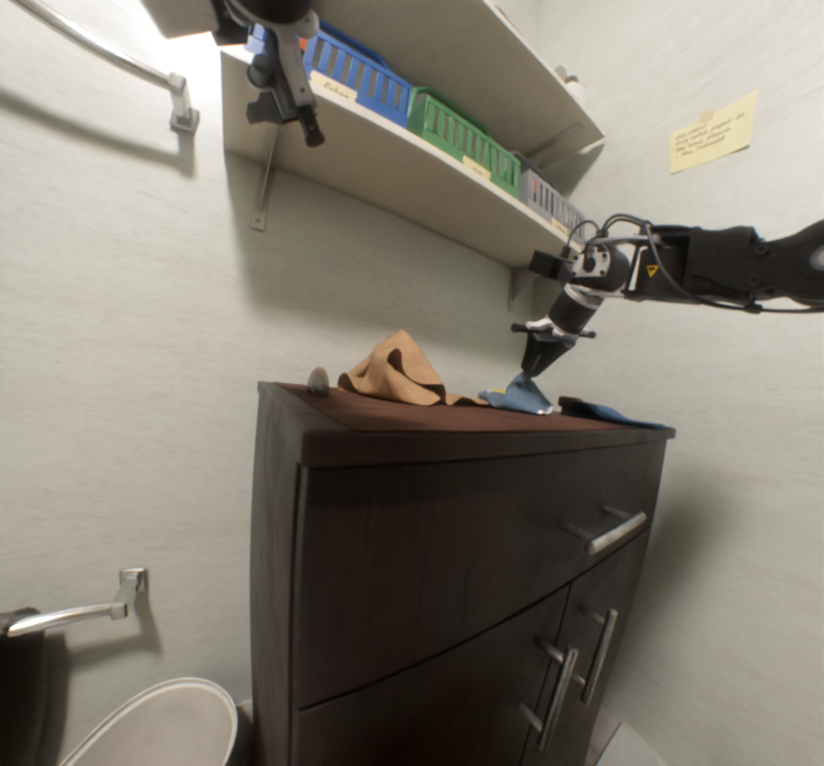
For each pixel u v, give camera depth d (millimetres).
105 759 341
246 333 480
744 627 384
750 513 401
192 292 431
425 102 428
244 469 490
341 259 558
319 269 537
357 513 154
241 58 272
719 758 393
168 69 372
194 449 447
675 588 480
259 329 490
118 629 385
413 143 401
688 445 504
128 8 343
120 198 363
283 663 169
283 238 499
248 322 480
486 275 764
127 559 394
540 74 529
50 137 315
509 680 253
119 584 387
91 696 368
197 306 437
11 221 303
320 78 335
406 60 543
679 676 441
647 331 591
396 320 631
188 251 422
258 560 331
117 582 386
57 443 344
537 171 700
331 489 146
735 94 441
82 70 325
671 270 265
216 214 438
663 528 522
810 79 381
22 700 314
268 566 242
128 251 378
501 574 225
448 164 437
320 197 526
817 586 335
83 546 362
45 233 320
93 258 354
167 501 427
